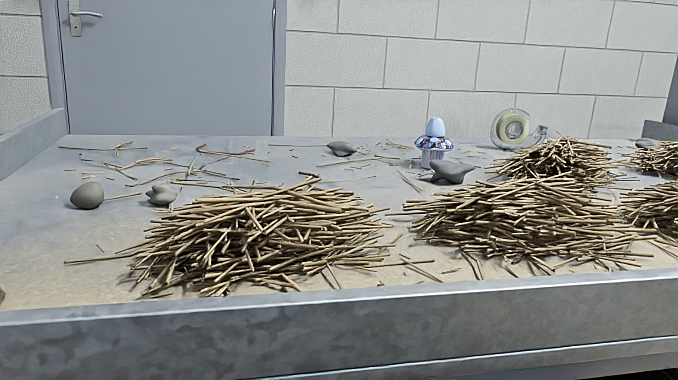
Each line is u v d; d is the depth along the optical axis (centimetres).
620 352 33.9
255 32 233.2
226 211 40.6
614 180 74.0
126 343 25.6
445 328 29.9
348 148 81.0
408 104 260.3
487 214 47.9
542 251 44.9
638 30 278.5
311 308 27.4
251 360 27.5
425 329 29.6
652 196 58.3
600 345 33.3
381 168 75.5
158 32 223.9
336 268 41.9
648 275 33.0
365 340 28.9
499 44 262.2
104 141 83.0
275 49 236.2
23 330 24.2
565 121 284.6
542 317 31.4
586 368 37.9
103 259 40.8
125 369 26.0
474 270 42.9
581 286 31.4
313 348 28.2
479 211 47.8
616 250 49.0
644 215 55.9
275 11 231.8
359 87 251.7
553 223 45.5
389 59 251.1
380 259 41.1
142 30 222.2
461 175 68.2
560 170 71.0
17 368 24.7
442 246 47.7
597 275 32.6
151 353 26.0
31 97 219.6
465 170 68.1
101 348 25.3
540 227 46.1
